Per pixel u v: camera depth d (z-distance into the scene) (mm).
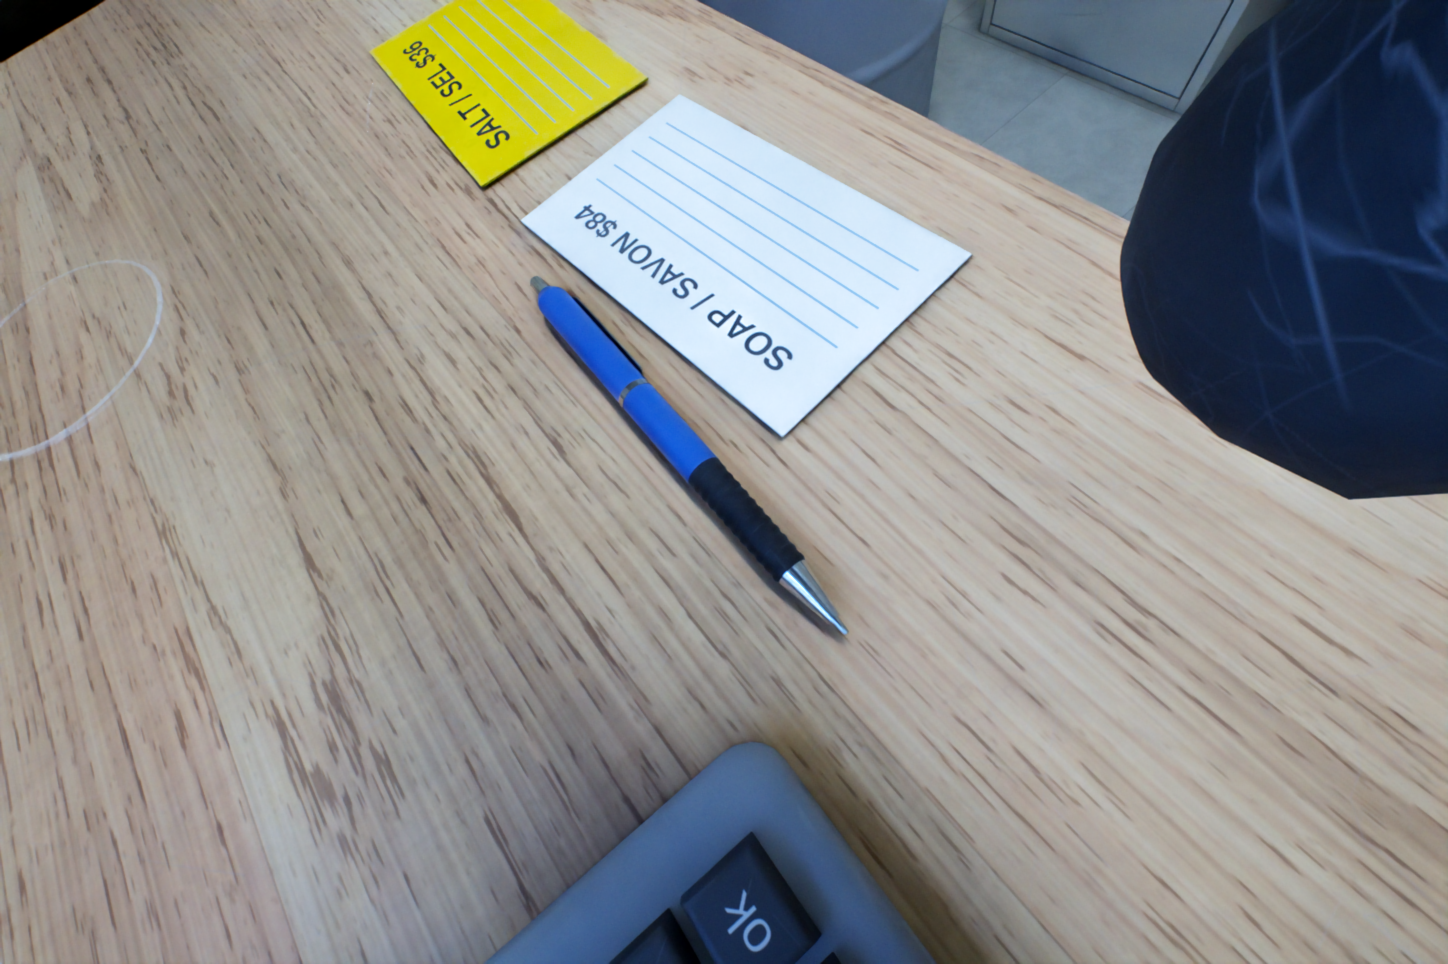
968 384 149
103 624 167
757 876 98
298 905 128
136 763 148
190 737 148
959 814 113
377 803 134
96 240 248
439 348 187
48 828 145
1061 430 140
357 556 161
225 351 205
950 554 133
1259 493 126
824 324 161
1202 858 104
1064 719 116
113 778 148
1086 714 116
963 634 126
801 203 181
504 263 198
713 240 181
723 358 163
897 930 98
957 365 152
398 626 150
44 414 209
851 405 153
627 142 208
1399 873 99
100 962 130
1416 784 103
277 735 144
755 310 168
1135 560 125
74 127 293
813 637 131
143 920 132
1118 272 154
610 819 124
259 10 309
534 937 104
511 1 261
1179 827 106
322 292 208
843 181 185
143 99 292
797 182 185
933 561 133
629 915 103
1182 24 997
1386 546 118
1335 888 99
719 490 139
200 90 285
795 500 145
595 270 185
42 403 212
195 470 185
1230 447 131
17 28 1008
